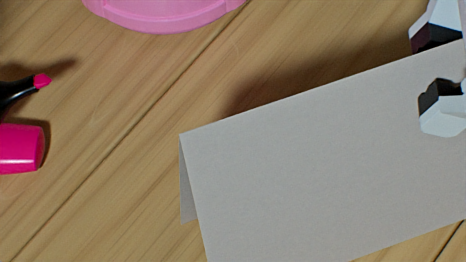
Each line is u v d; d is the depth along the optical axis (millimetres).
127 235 574
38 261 568
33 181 595
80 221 580
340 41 638
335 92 498
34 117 619
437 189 550
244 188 510
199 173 497
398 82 506
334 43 637
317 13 650
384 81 503
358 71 625
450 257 557
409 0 652
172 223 576
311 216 533
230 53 637
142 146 604
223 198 509
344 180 527
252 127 493
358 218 543
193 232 573
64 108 621
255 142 498
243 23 649
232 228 521
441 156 538
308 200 526
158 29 637
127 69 634
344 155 518
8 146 587
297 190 521
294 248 541
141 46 643
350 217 541
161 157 599
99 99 623
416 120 521
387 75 502
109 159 600
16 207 586
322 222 537
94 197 587
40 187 593
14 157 585
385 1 653
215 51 638
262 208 520
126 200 585
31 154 586
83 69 636
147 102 621
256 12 653
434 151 535
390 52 632
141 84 628
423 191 548
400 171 535
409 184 542
